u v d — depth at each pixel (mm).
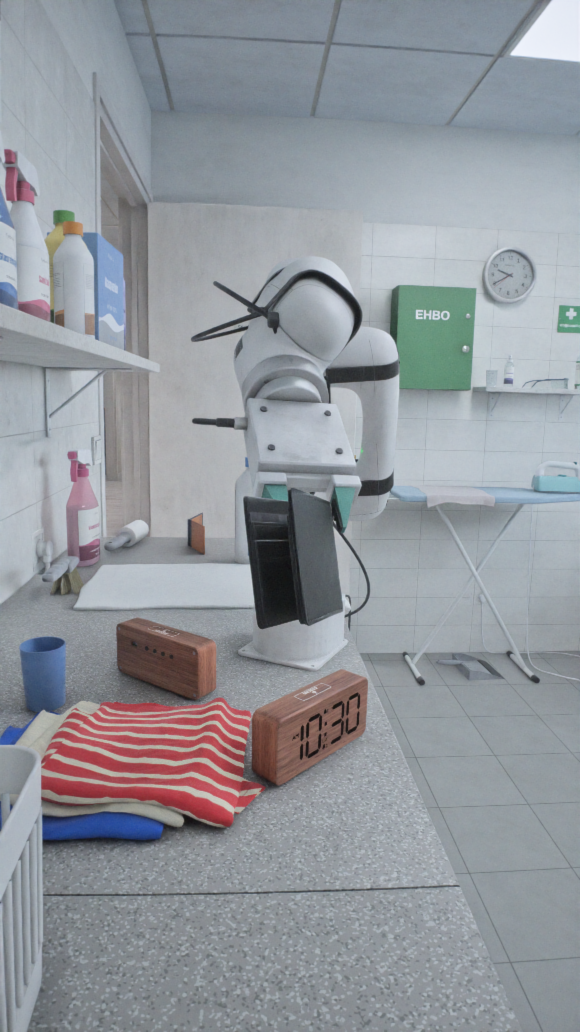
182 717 717
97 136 1804
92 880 499
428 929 458
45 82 1343
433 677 3033
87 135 1709
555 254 3029
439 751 2381
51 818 563
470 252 3004
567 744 2438
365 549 3218
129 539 1616
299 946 442
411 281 3010
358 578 3242
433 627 3312
